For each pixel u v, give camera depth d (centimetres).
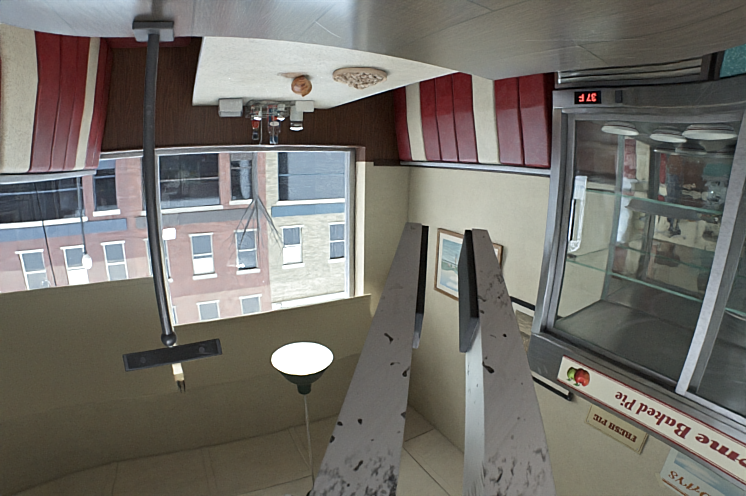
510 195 161.9
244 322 190.2
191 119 161.0
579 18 36.2
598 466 119.7
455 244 197.8
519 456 5.3
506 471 5.1
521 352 7.0
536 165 134.6
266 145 183.5
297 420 227.1
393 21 46.8
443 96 170.6
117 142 144.2
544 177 143.8
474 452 6.1
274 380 212.8
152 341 165.4
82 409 153.1
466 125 162.0
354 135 207.5
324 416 237.5
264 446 205.2
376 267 233.9
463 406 202.5
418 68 101.1
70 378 143.4
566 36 43.5
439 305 217.1
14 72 57.3
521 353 7.0
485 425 5.8
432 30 49.7
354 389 6.4
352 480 5.1
